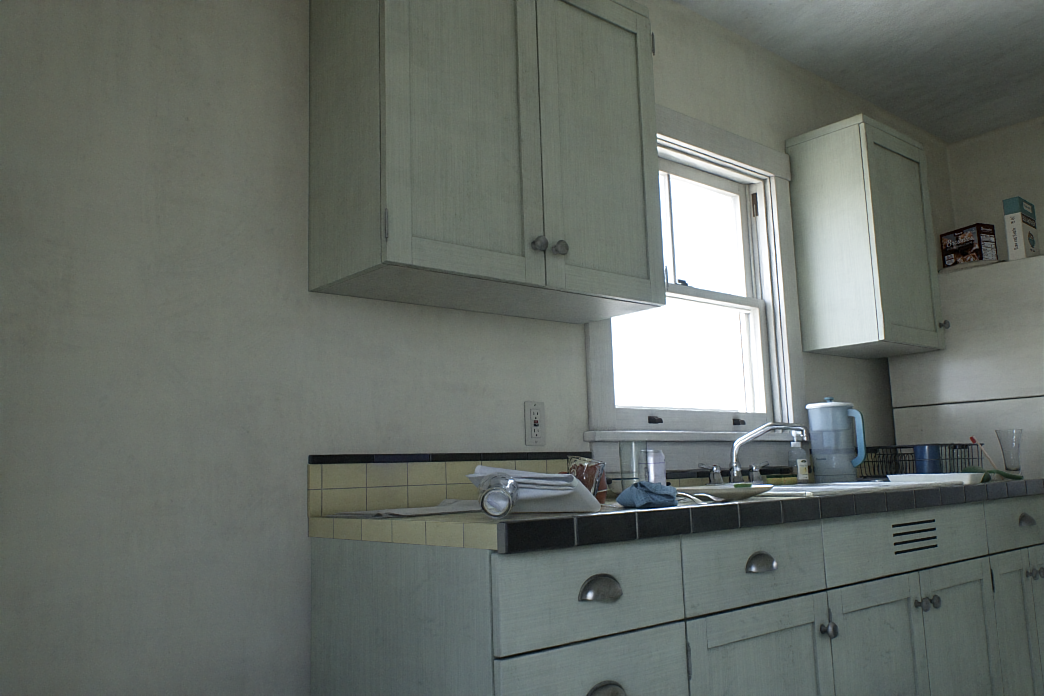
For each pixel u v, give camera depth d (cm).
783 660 181.4
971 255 370.4
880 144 311.9
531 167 194.4
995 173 414.1
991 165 415.7
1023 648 262.3
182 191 173.9
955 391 325.9
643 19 229.0
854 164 307.0
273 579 175.7
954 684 230.0
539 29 202.1
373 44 175.1
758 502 177.8
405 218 169.8
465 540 140.7
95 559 154.7
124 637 156.1
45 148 158.2
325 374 189.5
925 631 221.7
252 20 189.1
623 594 151.7
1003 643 251.5
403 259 168.2
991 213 414.1
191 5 180.3
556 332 237.3
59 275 156.9
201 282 174.0
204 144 178.2
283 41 193.5
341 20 186.4
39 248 155.3
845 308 305.6
